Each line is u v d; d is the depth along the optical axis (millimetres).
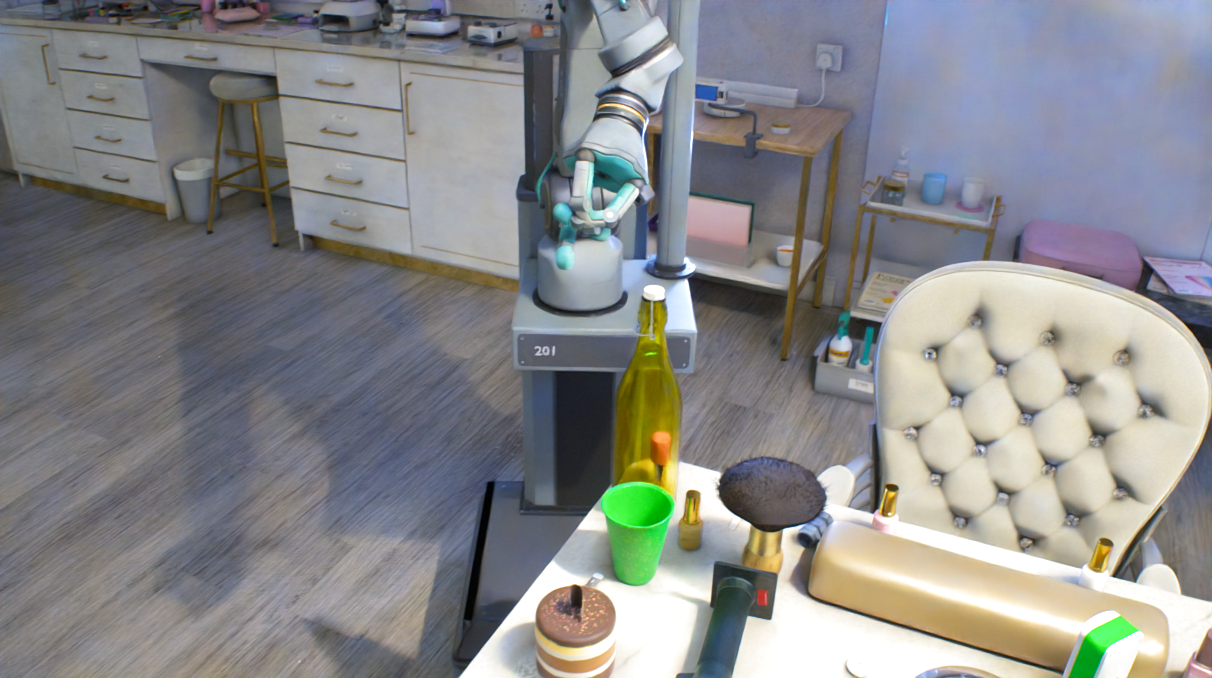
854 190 3390
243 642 2033
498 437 2779
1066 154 3019
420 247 3669
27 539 2294
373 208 3688
